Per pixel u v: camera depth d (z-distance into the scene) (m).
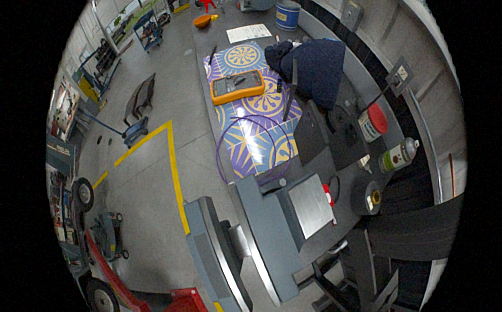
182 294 0.846
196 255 0.127
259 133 0.375
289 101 0.306
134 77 1.845
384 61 0.261
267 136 0.372
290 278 0.120
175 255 0.997
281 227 0.139
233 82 0.385
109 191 1.131
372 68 0.343
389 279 0.164
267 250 0.131
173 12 3.074
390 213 0.398
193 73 1.686
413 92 0.187
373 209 0.241
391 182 0.381
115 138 1.401
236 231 0.220
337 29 0.414
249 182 0.154
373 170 0.342
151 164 1.277
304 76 0.314
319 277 0.832
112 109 1.626
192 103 1.512
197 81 1.627
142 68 1.908
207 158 1.302
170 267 0.947
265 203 0.147
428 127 0.150
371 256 0.218
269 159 0.353
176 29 2.340
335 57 0.236
